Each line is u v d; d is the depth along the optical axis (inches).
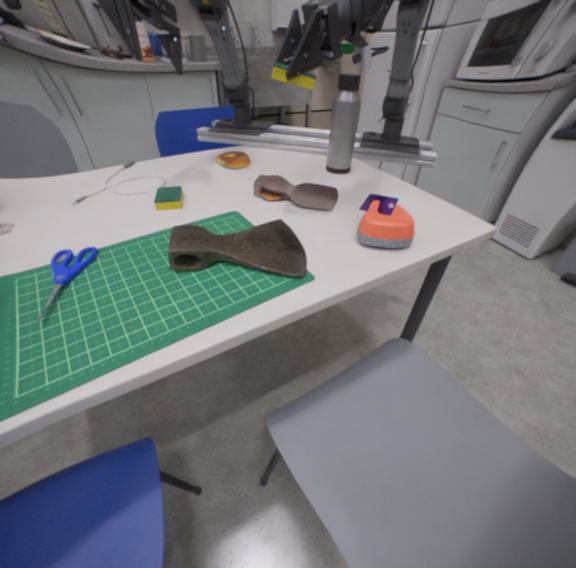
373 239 22.73
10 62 63.00
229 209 27.88
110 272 20.35
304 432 24.05
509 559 19.02
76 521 19.66
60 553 18.96
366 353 51.69
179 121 49.31
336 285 20.15
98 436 39.88
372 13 20.10
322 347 52.33
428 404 26.36
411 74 33.41
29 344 15.65
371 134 40.09
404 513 20.36
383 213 23.23
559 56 61.61
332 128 32.52
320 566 30.93
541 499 21.07
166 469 37.27
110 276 20.03
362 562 18.36
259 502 34.97
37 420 13.06
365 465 22.56
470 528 19.93
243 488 36.06
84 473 21.44
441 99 77.13
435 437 24.32
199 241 20.52
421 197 30.99
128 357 15.29
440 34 68.09
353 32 20.73
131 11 22.32
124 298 18.50
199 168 35.34
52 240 23.35
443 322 57.67
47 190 30.25
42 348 15.47
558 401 45.84
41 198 28.83
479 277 68.52
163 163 36.38
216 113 51.11
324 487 21.22
